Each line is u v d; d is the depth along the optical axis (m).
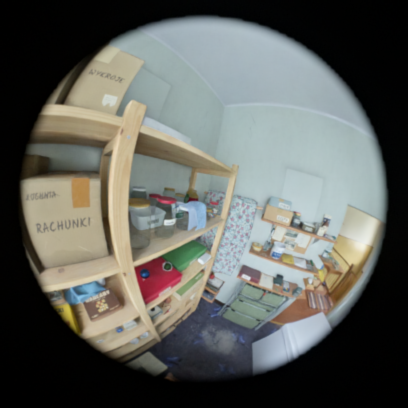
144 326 0.370
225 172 0.827
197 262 0.807
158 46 0.236
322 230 0.557
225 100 1.051
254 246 0.946
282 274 0.887
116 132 0.188
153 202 0.772
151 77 0.389
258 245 0.948
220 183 1.293
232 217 1.055
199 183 1.192
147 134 0.214
